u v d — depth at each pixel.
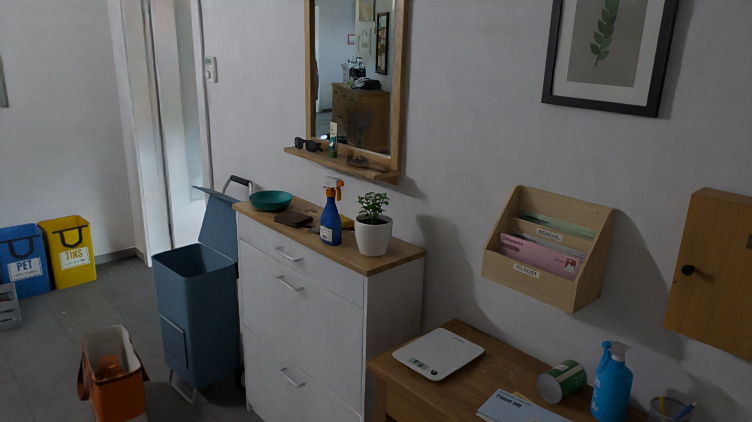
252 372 2.386
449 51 1.595
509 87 1.470
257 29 2.321
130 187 3.944
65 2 3.415
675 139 1.189
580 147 1.354
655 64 1.172
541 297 1.356
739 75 1.080
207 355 2.449
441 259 1.781
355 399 1.828
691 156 1.172
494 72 1.495
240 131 2.598
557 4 1.305
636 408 1.377
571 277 1.322
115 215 3.949
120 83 3.682
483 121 1.553
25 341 2.984
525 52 1.415
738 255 1.075
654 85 1.182
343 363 1.840
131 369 2.539
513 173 1.513
